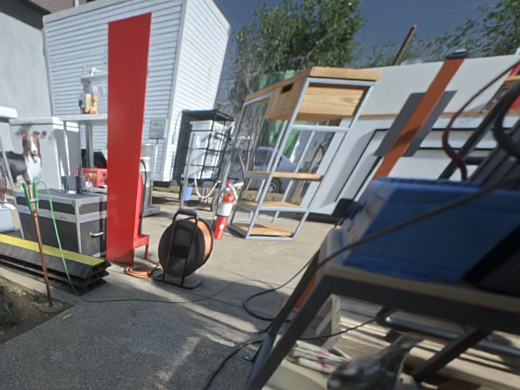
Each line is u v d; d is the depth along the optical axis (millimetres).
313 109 1639
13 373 747
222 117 3144
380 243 305
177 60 2512
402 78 2190
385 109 2326
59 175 3130
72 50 2977
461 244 271
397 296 311
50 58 3160
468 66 2000
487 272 275
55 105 3456
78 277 1169
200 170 3197
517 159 253
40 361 796
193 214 1062
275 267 1628
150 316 1053
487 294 271
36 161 2709
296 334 405
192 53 2627
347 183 2693
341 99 1608
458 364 623
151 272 1422
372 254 315
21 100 4292
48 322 984
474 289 282
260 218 3126
